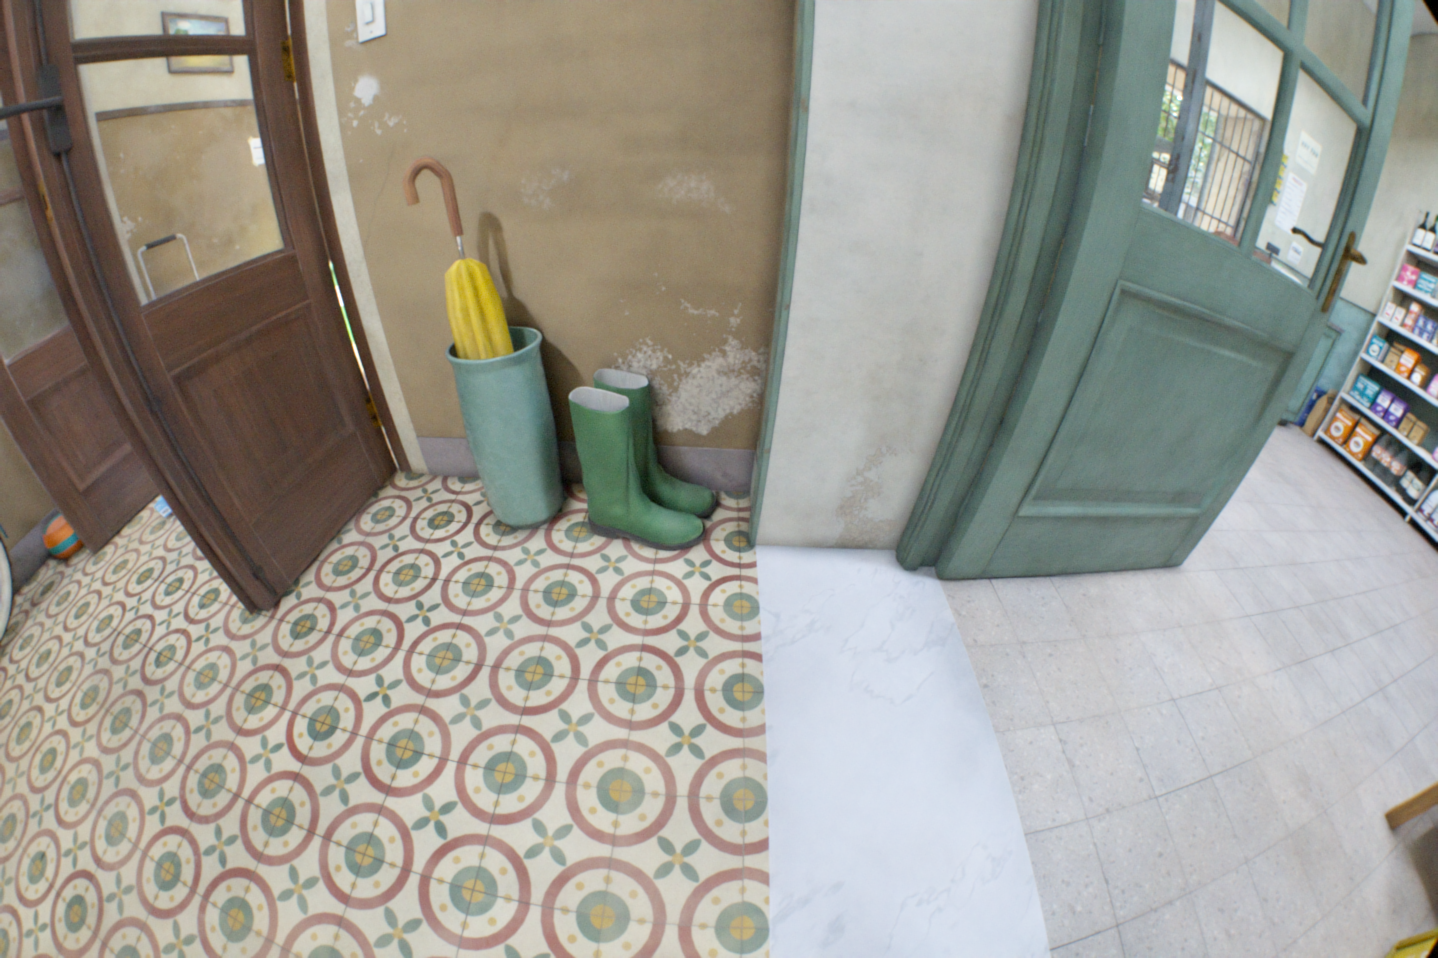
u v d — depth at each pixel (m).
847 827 0.596
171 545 1.018
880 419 0.871
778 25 0.610
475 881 0.521
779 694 0.796
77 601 0.779
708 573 1.036
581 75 0.690
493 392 0.891
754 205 0.829
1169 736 0.602
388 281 0.961
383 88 0.685
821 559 1.068
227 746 0.607
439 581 0.997
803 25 0.480
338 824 0.550
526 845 0.575
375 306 1.004
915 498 0.984
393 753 0.669
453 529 1.138
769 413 0.884
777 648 0.876
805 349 0.800
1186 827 0.450
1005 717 0.715
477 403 0.904
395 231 0.886
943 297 0.710
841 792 0.644
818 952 0.449
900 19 0.451
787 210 0.687
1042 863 0.491
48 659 0.606
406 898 0.481
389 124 0.735
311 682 0.755
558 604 0.960
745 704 0.782
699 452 1.201
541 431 1.002
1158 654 0.761
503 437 0.951
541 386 0.970
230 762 0.584
